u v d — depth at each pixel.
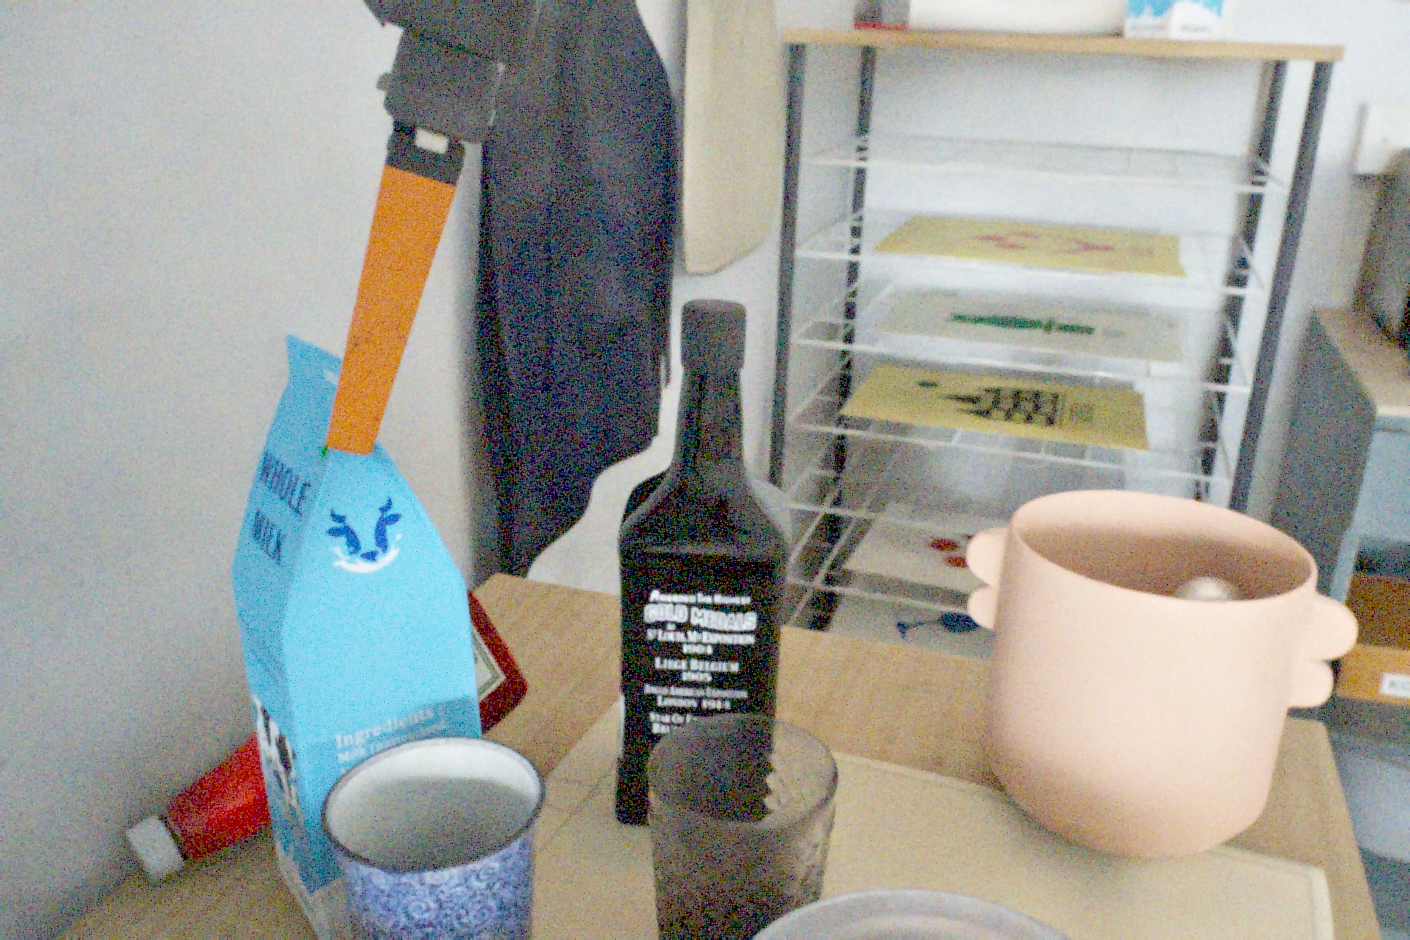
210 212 0.614
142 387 0.586
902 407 1.767
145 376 0.587
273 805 0.570
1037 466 2.107
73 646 0.567
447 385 0.864
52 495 0.544
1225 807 0.595
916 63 1.957
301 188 0.679
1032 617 0.605
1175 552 0.690
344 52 0.699
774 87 1.456
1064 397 1.840
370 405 0.462
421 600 0.513
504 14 0.426
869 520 2.242
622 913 0.573
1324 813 0.665
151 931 0.553
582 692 0.762
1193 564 0.686
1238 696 0.572
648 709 0.606
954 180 1.997
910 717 0.745
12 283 0.508
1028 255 1.617
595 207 1.027
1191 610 0.554
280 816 0.561
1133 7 1.510
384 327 0.446
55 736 0.565
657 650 0.595
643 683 0.602
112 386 0.568
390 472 0.494
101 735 0.592
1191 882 0.605
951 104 1.960
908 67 1.963
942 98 1.961
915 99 1.976
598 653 0.809
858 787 0.672
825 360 2.066
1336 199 1.826
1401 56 1.740
